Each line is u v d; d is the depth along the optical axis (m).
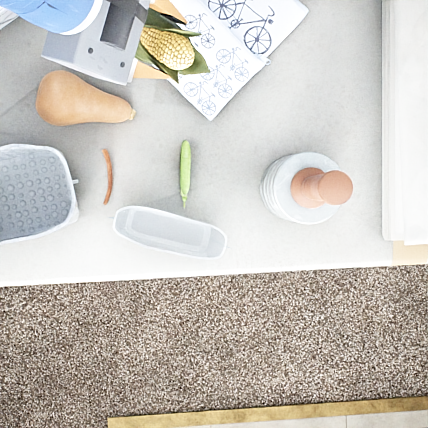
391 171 1.073
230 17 1.075
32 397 1.816
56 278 1.075
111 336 1.825
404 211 1.075
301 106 1.093
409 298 1.881
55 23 0.756
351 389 1.876
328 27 1.093
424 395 1.891
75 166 1.071
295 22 1.080
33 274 1.071
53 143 1.068
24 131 1.064
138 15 0.829
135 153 1.077
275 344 1.856
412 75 1.070
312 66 1.093
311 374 1.865
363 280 1.874
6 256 1.068
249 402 1.855
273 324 1.860
